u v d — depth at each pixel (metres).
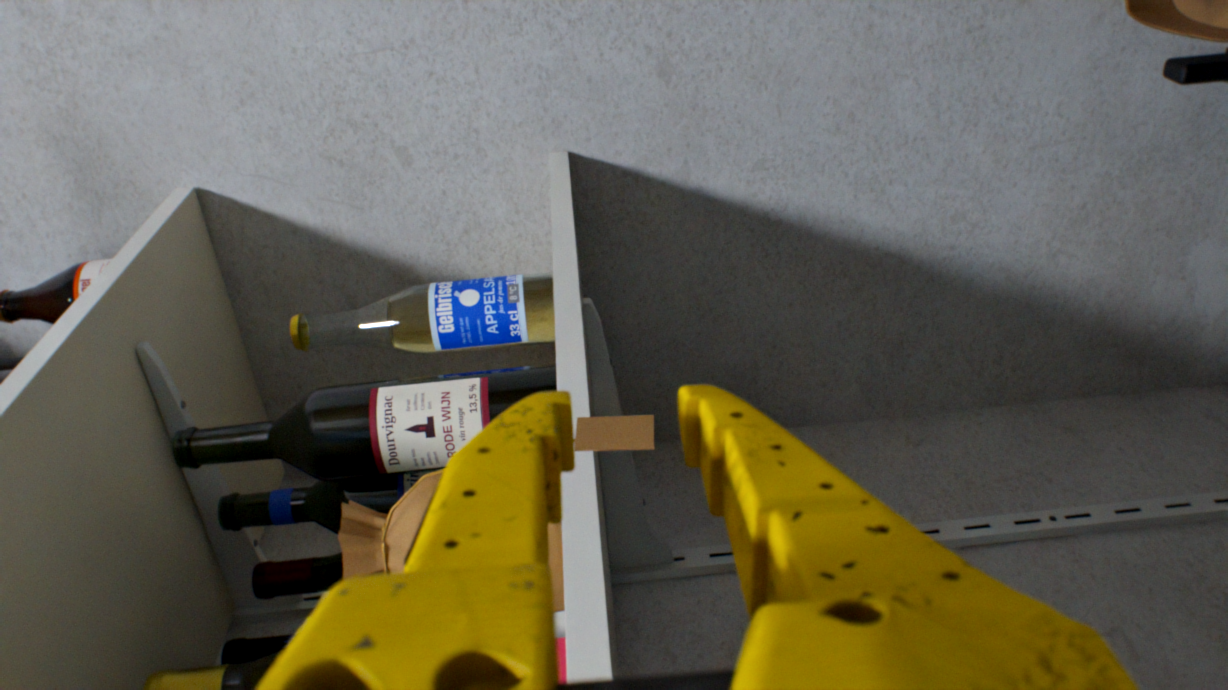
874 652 0.065
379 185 0.924
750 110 0.915
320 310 0.988
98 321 0.706
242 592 0.895
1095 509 0.941
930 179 0.966
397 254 0.963
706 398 0.131
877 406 1.105
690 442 0.136
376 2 0.840
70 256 0.937
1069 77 0.923
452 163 0.919
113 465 0.707
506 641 0.067
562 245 0.734
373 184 0.923
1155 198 0.996
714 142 0.928
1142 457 1.022
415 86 0.879
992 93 0.925
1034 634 0.077
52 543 0.620
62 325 0.677
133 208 0.917
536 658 0.065
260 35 0.846
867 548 0.097
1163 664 0.793
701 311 1.023
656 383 1.065
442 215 0.945
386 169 0.917
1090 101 0.937
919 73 0.909
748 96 0.908
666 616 0.877
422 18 0.849
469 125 0.901
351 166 0.913
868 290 1.026
